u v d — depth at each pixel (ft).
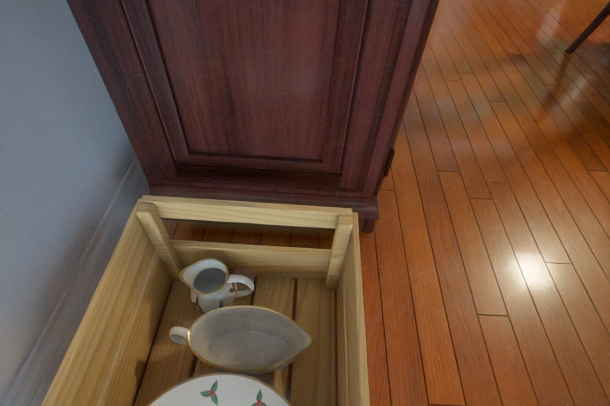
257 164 1.771
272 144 1.668
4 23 1.208
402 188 2.560
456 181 2.640
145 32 1.262
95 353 1.242
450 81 3.594
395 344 1.824
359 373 1.137
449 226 2.355
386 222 2.347
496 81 3.652
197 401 1.293
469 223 2.382
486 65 3.867
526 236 2.336
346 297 1.554
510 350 1.835
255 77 1.396
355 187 1.897
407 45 1.299
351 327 1.359
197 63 1.357
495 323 1.927
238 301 1.902
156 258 1.734
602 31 4.679
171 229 2.212
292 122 1.563
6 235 1.269
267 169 1.801
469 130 3.067
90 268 1.738
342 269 1.766
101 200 1.853
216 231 2.222
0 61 1.201
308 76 1.384
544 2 5.278
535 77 3.757
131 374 1.529
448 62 3.858
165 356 1.697
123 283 1.412
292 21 1.220
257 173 1.841
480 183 2.642
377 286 2.036
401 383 1.702
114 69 1.404
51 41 1.428
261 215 1.556
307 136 1.622
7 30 1.221
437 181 2.628
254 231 2.239
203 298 1.676
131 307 1.493
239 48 1.304
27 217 1.360
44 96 1.408
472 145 2.933
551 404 1.677
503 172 2.742
